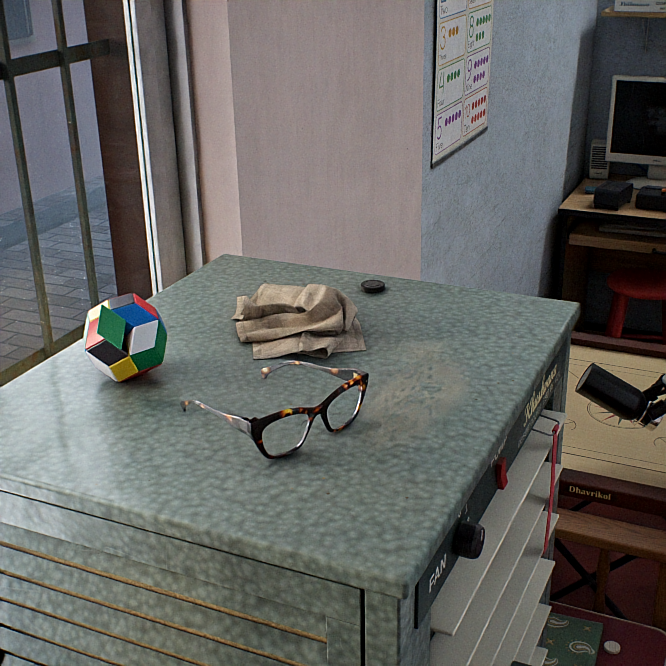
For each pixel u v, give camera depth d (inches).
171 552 32.83
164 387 40.59
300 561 30.26
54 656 37.96
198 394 39.95
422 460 34.93
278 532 31.17
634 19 143.74
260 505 32.57
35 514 35.06
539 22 116.79
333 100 69.21
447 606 34.40
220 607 33.36
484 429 36.84
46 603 36.85
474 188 103.18
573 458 86.73
